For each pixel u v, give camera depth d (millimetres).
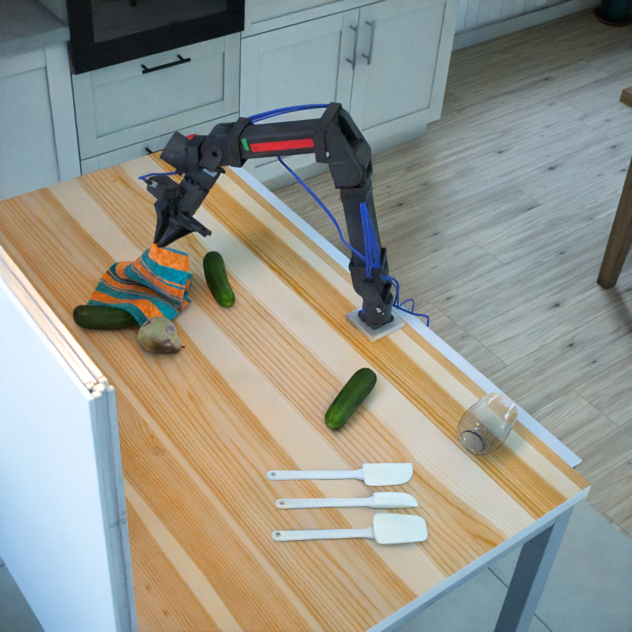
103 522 974
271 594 1578
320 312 2091
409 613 1638
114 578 1041
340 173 1817
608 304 3519
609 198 4023
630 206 3343
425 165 4112
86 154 3165
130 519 1667
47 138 3052
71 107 3032
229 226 2292
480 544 1677
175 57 3163
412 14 3722
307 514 1699
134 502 1693
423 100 4044
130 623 1114
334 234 3716
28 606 2480
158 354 1964
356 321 2057
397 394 1927
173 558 1615
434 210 3876
